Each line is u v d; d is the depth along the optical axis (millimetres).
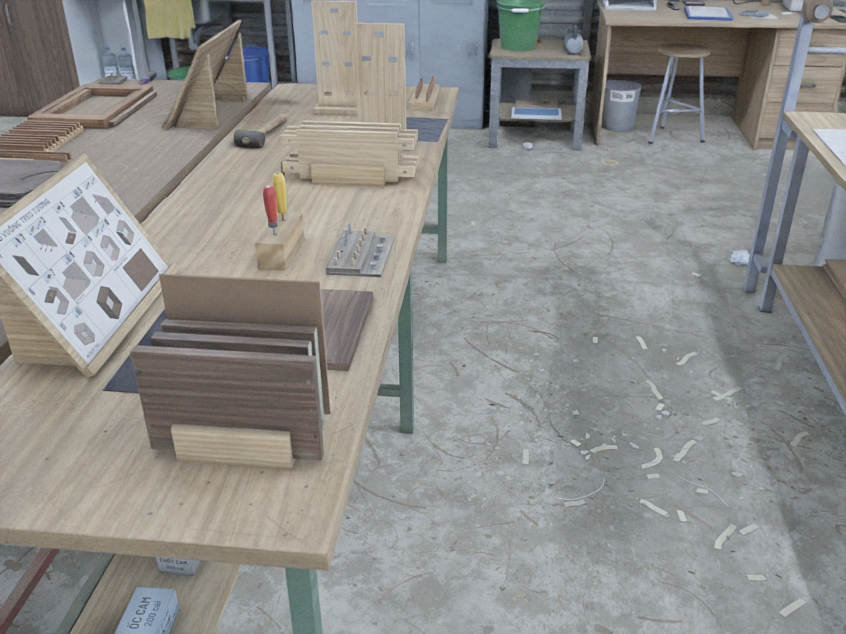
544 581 2198
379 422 2787
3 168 2561
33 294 1597
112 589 1951
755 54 5148
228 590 1947
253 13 5759
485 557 2271
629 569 2232
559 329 3294
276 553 1258
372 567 2243
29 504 1342
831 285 3135
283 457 1400
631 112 5360
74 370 1672
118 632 1769
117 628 1778
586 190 4542
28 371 1670
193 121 2998
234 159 2726
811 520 2385
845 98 5609
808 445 2673
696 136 5316
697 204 4367
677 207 4335
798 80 3090
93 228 1828
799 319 2963
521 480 2537
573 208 4330
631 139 5272
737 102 5513
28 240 1642
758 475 2551
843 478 2537
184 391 1369
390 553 2286
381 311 1868
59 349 1668
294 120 3083
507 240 4002
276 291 1397
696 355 3128
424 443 2691
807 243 3956
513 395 2915
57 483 1384
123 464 1425
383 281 1991
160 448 1438
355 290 1916
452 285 3614
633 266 3760
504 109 5239
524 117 5073
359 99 2746
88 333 1686
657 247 3927
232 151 2793
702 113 5135
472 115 5392
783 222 3202
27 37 5403
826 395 2905
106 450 1457
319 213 2342
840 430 2738
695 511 2419
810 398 2891
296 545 1262
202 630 1851
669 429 2747
